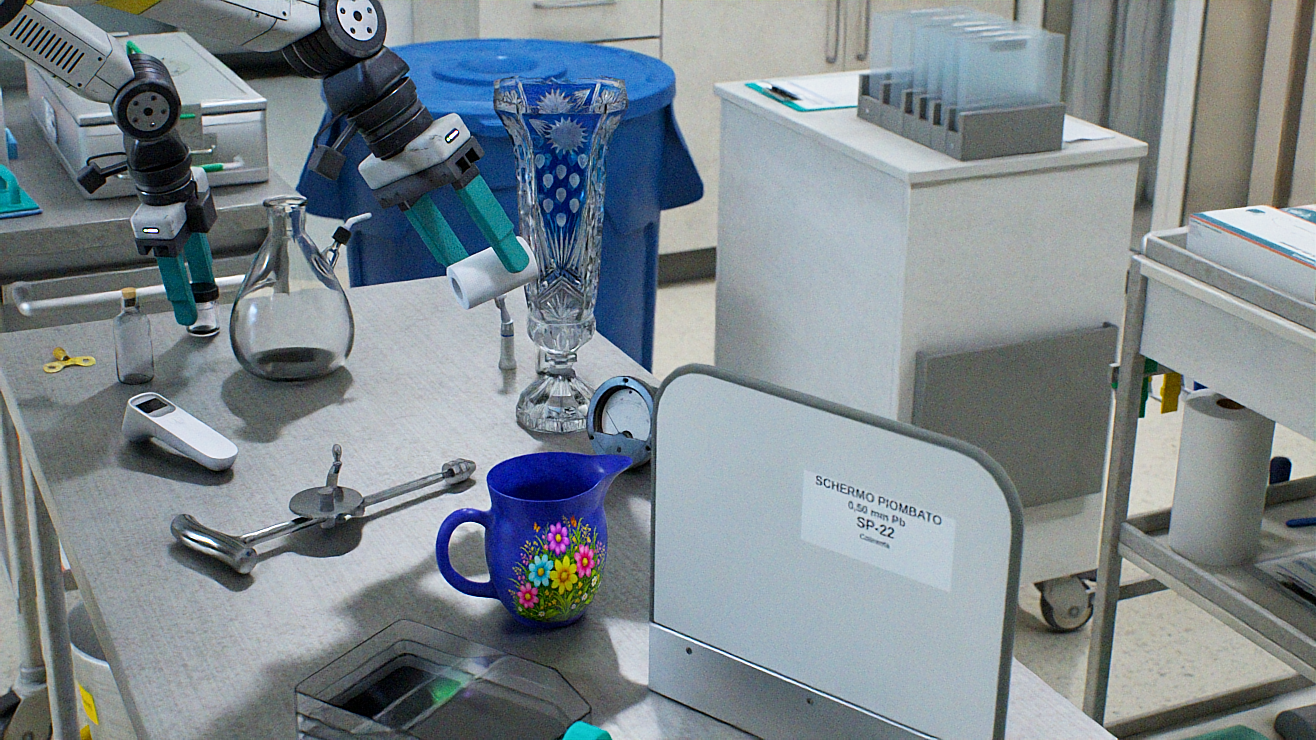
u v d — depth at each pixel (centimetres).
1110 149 304.9
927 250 297.2
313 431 192.0
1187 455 254.1
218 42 741.6
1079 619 341.3
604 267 363.6
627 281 370.5
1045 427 315.6
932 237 296.8
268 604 157.6
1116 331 315.3
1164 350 247.7
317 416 195.7
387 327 221.2
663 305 507.4
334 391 202.2
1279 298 226.9
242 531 170.3
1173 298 244.6
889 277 301.1
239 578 161.8
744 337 350.6
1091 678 270.2
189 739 138.0
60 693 230.1
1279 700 287.1
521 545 150.0
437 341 217.0
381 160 173.5
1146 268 246.9
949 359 302.3
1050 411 314.9
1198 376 242.3
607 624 155.1
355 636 152.7
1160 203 491.3
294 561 165.0
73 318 283.4
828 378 323.8
